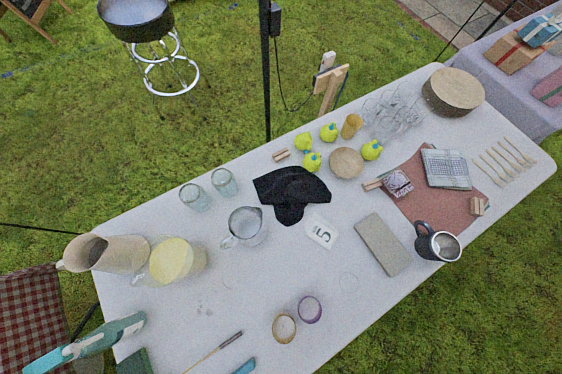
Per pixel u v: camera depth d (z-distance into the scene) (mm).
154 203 747
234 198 768
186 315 628
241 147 1688
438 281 1375
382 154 869
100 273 657
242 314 636
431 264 717
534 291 1373
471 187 812
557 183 1697
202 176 793
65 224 1397
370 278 691
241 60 2041
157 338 603
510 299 1345
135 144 1650
